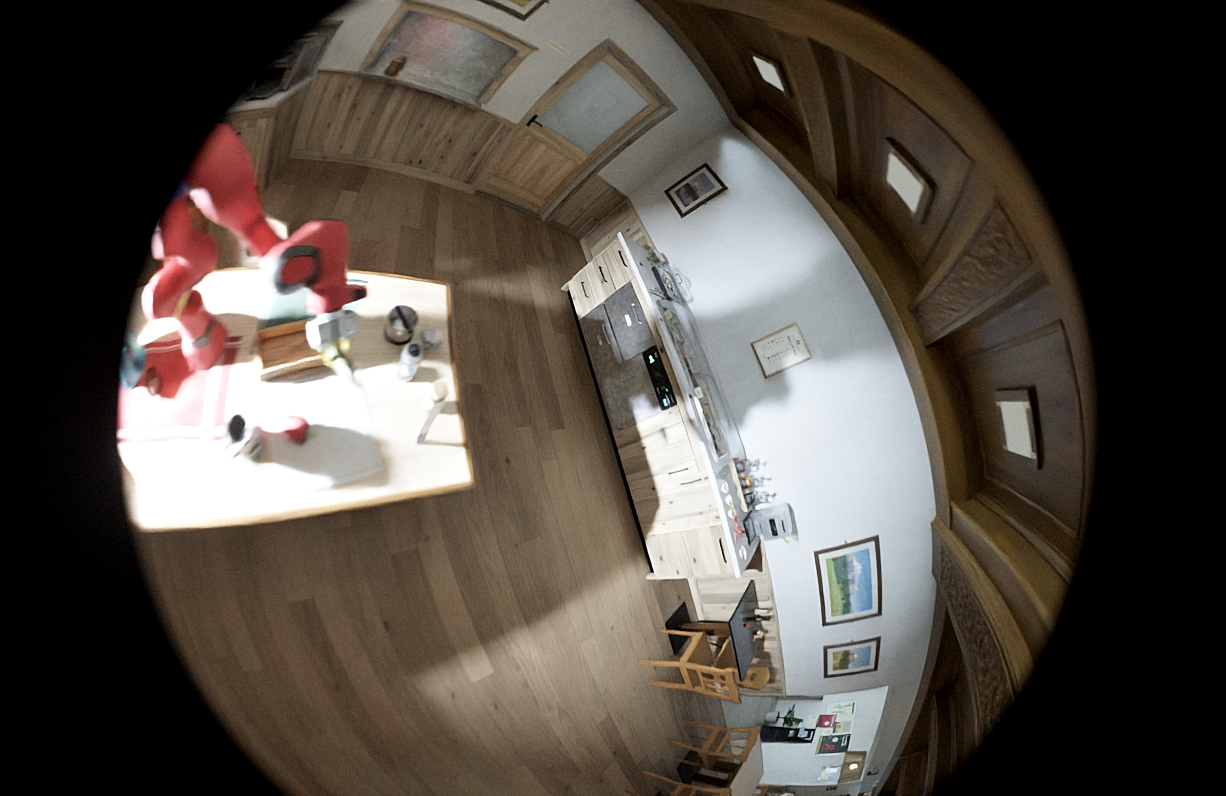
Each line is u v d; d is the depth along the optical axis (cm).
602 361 257.2
